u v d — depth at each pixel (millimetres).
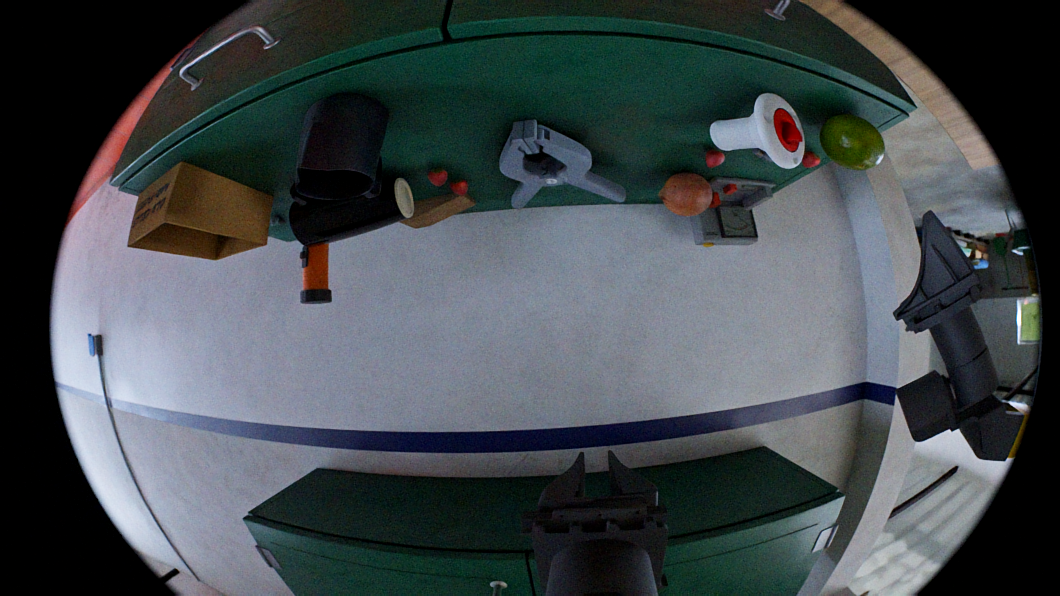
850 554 486
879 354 540
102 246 579
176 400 584
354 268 580
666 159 387
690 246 579
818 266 578
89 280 581
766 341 580
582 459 243
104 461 591
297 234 361
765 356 581
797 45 140
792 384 581
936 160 1064
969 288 139
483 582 325
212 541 590
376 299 580
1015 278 1858
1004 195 939
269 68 140
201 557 592
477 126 292
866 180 484
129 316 582
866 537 485
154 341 582
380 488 516
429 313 580
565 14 140
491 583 324
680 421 582
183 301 581
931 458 1338
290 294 580
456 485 545
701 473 516
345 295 580
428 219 506
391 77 188
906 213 477
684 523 369
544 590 163
